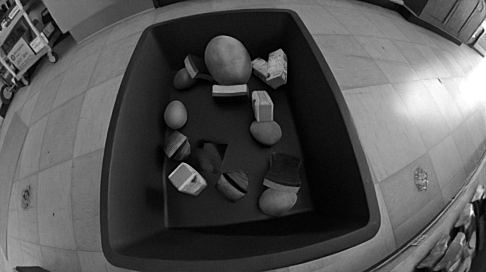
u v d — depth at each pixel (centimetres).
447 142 46.1
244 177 34.1
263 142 39.0
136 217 25.8
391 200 37.9
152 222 29.8
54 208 31.2
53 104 48.1
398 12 96.4
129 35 64.2
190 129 43.5
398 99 52.4
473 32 76.1
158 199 34.1
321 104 33.1
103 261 28.3
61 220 30.2
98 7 52.9
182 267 17.9
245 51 41.5
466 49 122.6
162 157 39.5
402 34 77.6
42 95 51.0
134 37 63.1
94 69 55.4
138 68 33.3
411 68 62.1
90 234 30.8
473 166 41.6
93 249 29.1
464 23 69.7
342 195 27.6
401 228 34.4
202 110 45.8
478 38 110.0
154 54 40.4
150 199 31.4
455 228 19.8
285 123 45.0
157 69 41.8
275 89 48.7
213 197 37.2
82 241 29.3
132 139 29.7
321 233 22.8
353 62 58.1
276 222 33.0
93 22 62.3
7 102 45.6
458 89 63.5
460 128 50.0
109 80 52.1
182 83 44.8
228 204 36.7
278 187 32.9
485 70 119.4
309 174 38.8
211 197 37.1
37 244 23.0
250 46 49.4
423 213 35.6
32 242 22.3
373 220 20.8
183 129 43.5
